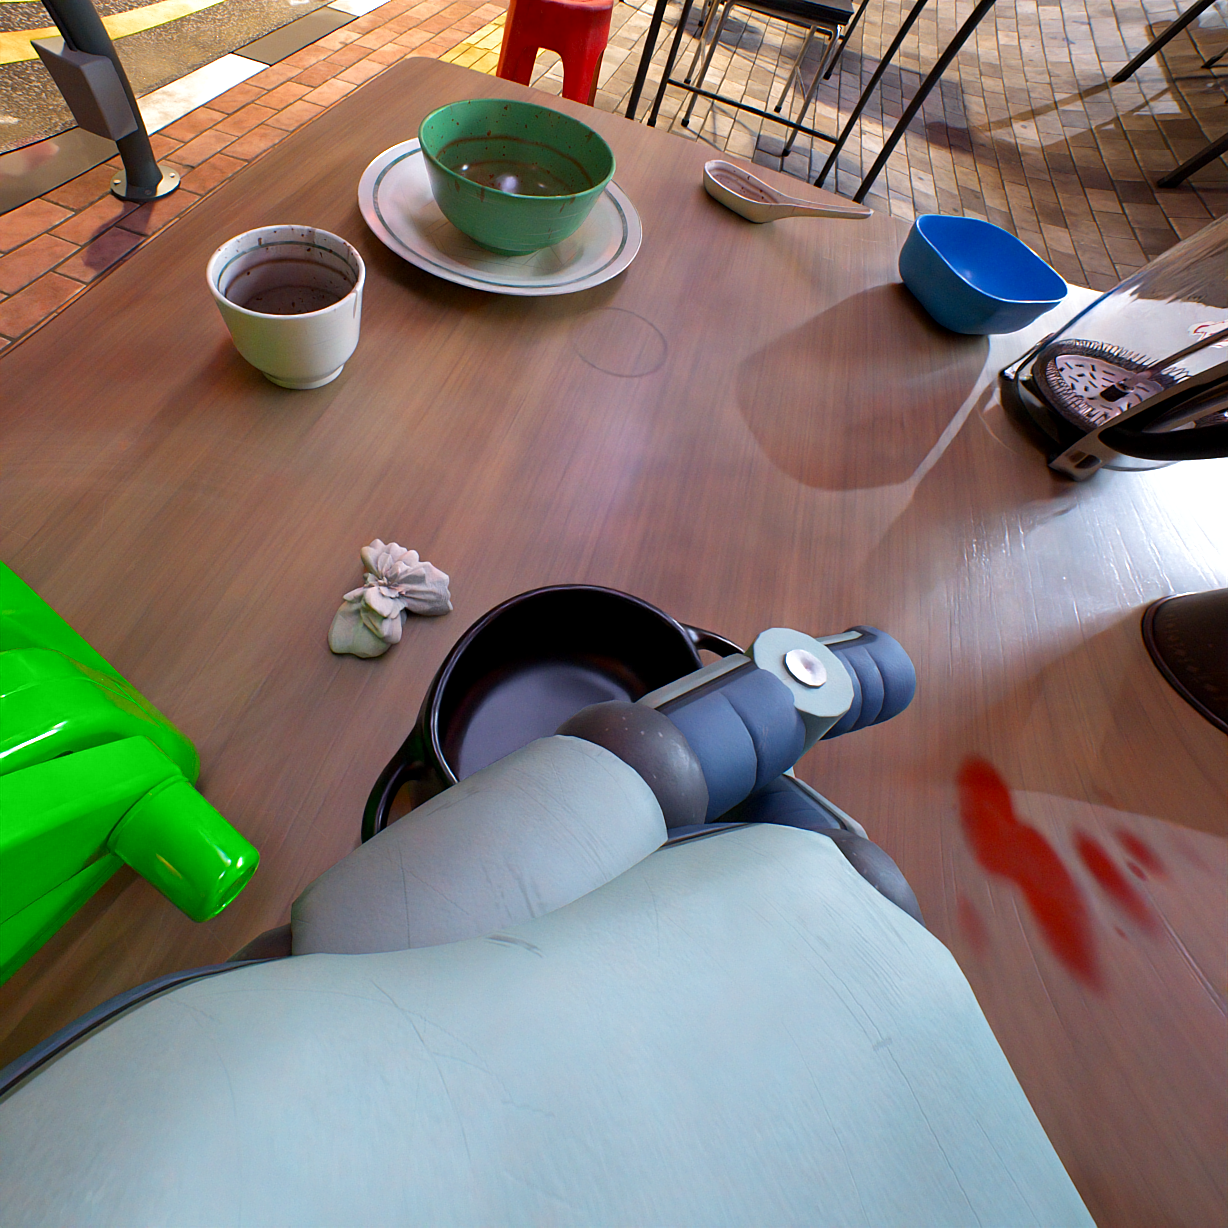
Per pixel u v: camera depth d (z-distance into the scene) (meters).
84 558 0.244
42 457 0.265
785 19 2.775
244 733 0.219
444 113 0.372
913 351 0.417
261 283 0.304
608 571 0.280
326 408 0.306
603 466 0.315
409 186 0.406
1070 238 2.331
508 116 0.395
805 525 0.315
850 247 0.481
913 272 0.436
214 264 0.270
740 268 0.436
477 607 0.260
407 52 2.269
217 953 0.182
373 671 0.239
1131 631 0.312
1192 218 2.471
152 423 0.284
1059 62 3.435
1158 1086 0.214
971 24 1.265
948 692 0.274
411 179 0.409
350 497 0.280
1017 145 2.811
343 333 0.283
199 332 0.320
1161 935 0.236
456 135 0.387
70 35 1.293
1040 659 0.293
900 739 0.258
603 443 0.323
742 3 1.949
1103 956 0.227
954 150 2.670
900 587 0.303
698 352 0.377
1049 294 0.428
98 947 0.180
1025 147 2.801
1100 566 0.335
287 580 0.253
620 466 0.316
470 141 0.396
